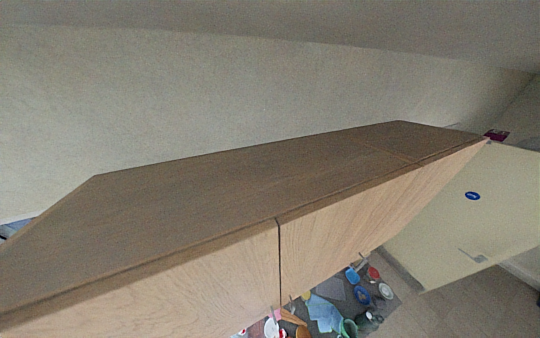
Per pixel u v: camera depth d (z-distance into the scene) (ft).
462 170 3.435
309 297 2.944
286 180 0.881
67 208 0.721
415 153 1.155
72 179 0.990
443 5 0.603
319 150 1.270
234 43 0.948
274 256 0.768
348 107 1.691
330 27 0.848
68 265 0.472
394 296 3.155
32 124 0.769
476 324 4.372
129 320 0.541
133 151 1.055
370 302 3.089
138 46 0.782
